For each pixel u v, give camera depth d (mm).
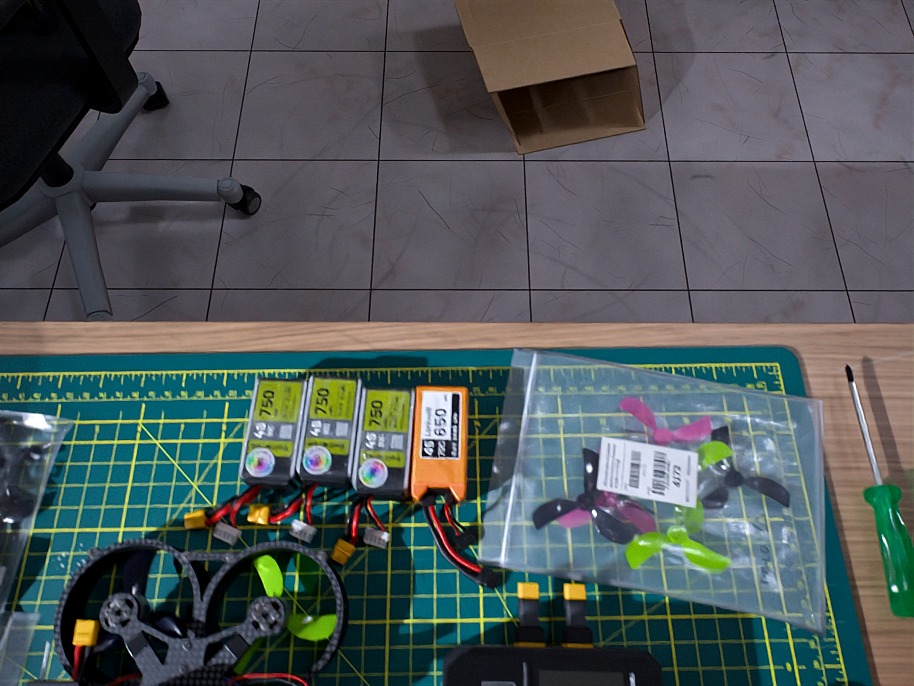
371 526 374
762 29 1535
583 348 420
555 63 1229
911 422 402
